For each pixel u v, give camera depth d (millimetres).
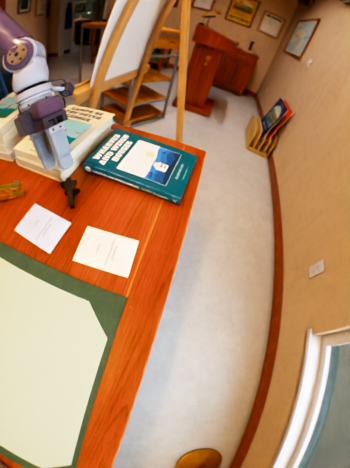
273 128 1829
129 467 484
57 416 184
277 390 720
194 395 810
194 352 941
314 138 1176
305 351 691
